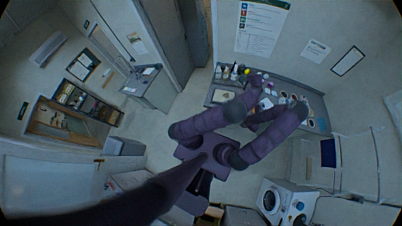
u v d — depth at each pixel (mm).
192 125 347
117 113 1956
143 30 754
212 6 458
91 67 1120
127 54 1215
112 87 1830
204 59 2167
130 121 2010
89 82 1183
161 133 1745
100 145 1786
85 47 811
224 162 433
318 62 426
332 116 488
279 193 633
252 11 405
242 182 1162
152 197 57
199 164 279
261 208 704
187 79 2197
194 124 342
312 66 502
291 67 667
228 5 425
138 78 1302
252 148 317
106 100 1738
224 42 765
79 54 754
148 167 1464
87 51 893
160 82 1448
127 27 705
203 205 213
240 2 373
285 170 1071
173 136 440
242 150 351
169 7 836
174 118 1851
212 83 959
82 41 696
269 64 783
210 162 548
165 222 438
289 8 249
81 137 1374
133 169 1196
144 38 882
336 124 419
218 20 570
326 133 480
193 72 2392
